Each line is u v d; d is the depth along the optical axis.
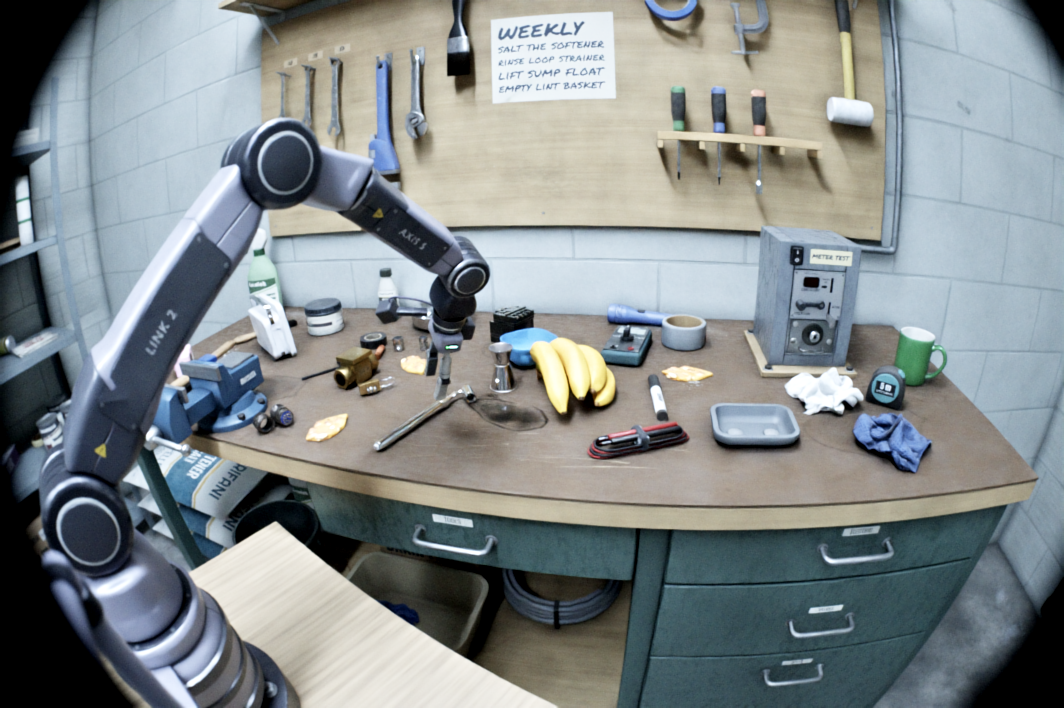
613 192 1.139
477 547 0.697
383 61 1.076
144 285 0.307
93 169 1.424
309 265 1.363
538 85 1.083
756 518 0.577
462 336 0.684
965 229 1.003
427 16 1.059
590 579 1.303
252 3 0.967
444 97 1.125
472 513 0.674
